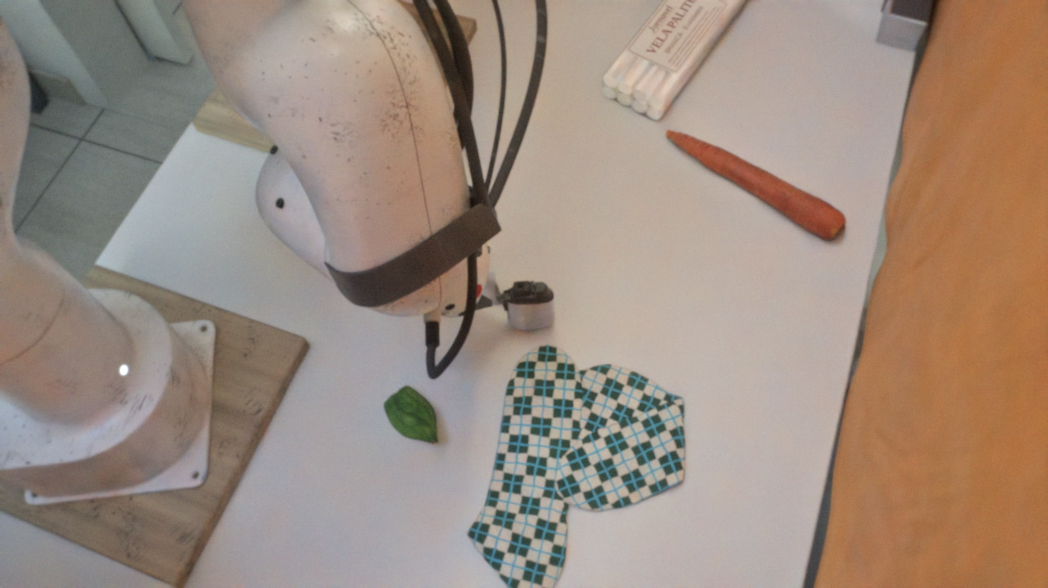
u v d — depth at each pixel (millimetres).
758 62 778
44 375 478
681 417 614
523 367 643
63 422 529
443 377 645
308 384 645
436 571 579
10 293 425
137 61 1903
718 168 709
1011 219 397
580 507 593
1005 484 321
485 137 748
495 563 569
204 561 587
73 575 585
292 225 432
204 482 597
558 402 625
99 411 535
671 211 707
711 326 657
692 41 750
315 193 369
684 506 594
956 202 501
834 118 746
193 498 592
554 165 732
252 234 709
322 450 621
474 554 583
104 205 1765
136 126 1860
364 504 602
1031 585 269
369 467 614
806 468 603
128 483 583
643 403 627
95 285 674
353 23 336
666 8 769
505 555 570
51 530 584
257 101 352
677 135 724
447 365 498
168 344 564
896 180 693
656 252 689
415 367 649
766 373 638
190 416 590
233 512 602
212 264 697
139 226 717
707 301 667
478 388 640
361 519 597
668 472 594
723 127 745
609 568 576
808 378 635
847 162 724
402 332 663
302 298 680
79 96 1866
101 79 1812
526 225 705
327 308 675
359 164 357
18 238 466
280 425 631
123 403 543
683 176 723
